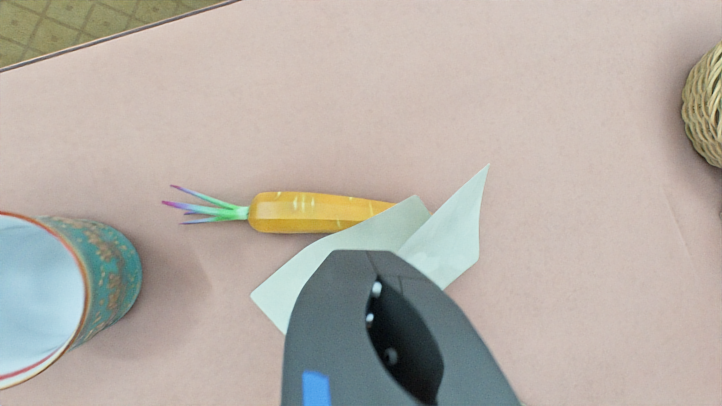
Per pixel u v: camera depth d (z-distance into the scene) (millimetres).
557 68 289
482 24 276
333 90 247
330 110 246
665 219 308
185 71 226
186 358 220
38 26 854
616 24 304
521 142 280
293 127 240
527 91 282
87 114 212
